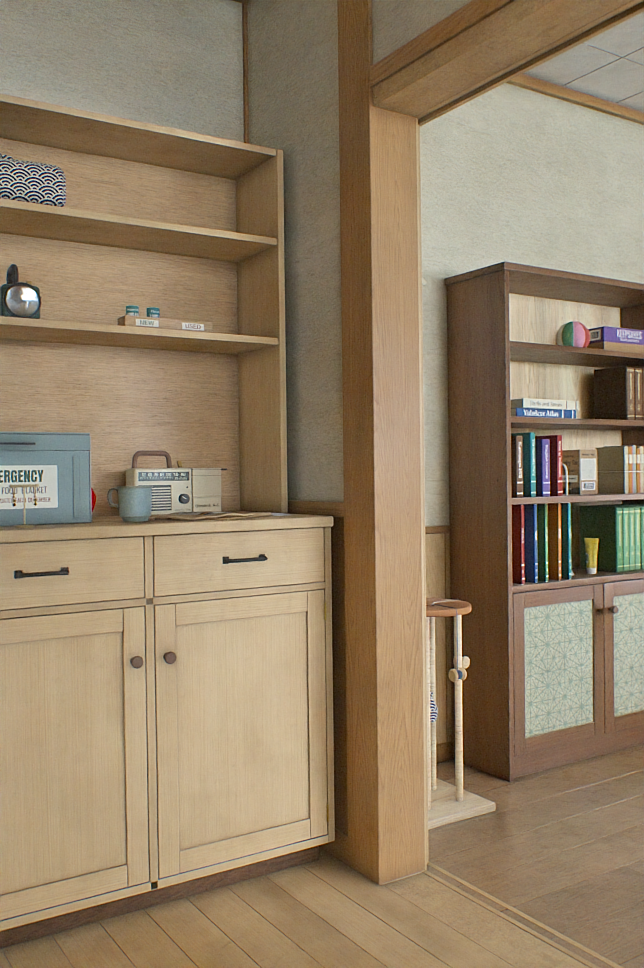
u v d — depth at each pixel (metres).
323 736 2.355
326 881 2.276
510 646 2.984
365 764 2.287
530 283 3.192
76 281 2.481
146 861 2.093
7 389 2.382
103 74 2.543
